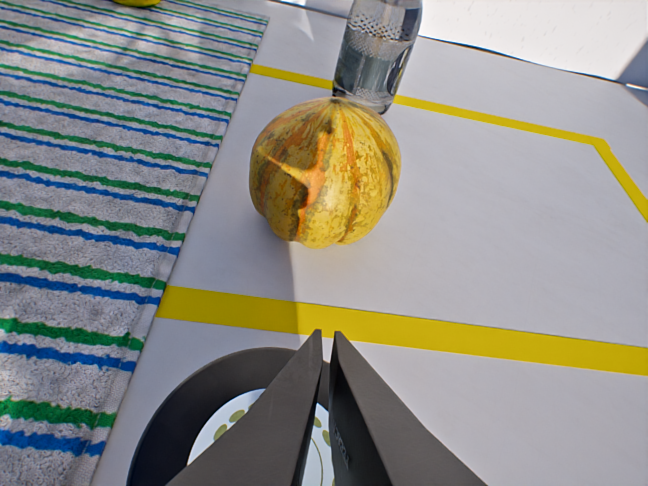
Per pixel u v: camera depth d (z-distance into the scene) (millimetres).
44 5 401
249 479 51
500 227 324
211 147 309
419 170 353
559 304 280
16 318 194
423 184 341
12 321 193
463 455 199
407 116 412
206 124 327
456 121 427
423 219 311
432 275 274
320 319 233
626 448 219
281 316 229
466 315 257
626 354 263
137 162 282
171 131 312
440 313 254
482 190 353
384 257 276
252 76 401
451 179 354
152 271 227
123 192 261
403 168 350
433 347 236
